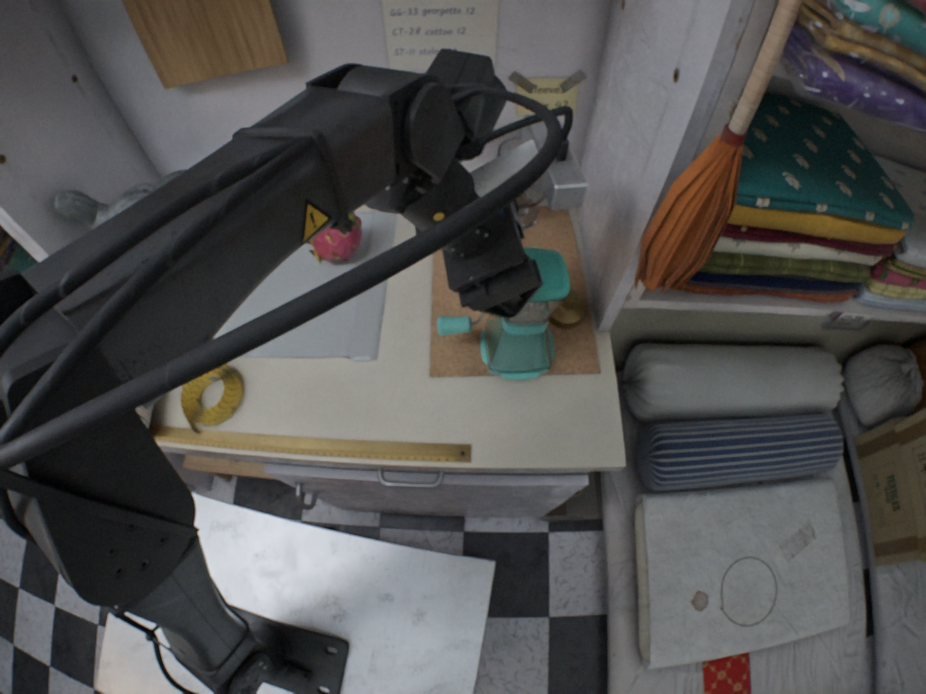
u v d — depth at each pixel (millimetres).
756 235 427
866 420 1110
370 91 207
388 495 851
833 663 817
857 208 356
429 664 391
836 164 391
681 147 324
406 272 677
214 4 406
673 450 1023
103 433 110
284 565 445
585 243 670
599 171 571
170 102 564
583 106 580
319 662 386
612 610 1016
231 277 149
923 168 516
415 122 208
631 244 461
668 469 1015
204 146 652
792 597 895
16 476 78
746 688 838
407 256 95
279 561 448
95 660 999
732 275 484
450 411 566
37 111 397
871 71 189
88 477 109
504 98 230
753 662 873
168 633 240
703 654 863
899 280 453
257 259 158
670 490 1139
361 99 189
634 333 1186
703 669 886
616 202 506
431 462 535
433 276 665
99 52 458
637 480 1161
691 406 1095
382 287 666
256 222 149
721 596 927
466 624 410
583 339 600
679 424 1090
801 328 1098
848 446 1192
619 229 500
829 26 179
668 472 1016
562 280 442
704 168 289
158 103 562
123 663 380
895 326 1031
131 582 139
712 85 266
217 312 150
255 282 163
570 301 579
